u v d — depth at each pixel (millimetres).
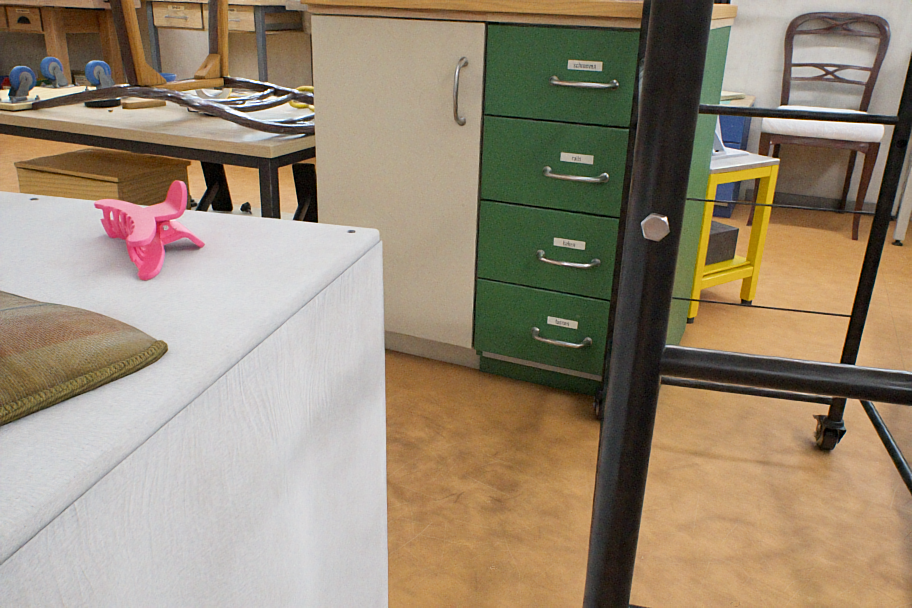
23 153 4371
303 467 539
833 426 1654
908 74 1410
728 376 428
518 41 1653
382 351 668
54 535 292
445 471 1588
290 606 493
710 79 1803
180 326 438
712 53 1752
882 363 2142
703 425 1795
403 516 1447
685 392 1944
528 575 1310
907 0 3358
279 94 2305
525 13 1624
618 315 432
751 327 2351
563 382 1929
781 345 2233
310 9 1817
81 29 4828
